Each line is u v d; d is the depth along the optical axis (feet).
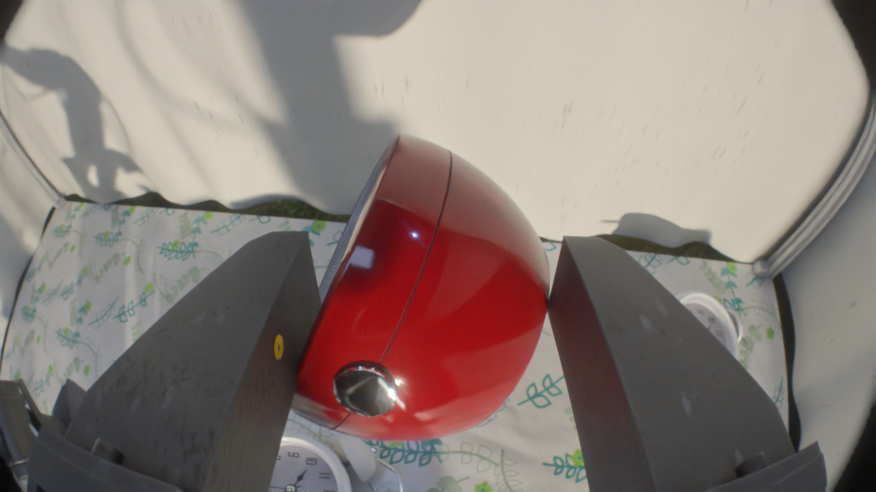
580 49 0.903
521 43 0.950
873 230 0.721
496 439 1.228
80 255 1.761
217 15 0.985
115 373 0.195
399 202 0.299
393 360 0.286
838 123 0.735
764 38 0.690
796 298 1.284
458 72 1.106
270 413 0.240
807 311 1.185
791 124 0.892
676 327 0.235
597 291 0.267
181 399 0.187
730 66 0.822
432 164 0.335
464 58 1.058
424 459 1.210
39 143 1.556
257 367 0.226
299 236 0.324
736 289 1.409
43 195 1.921
